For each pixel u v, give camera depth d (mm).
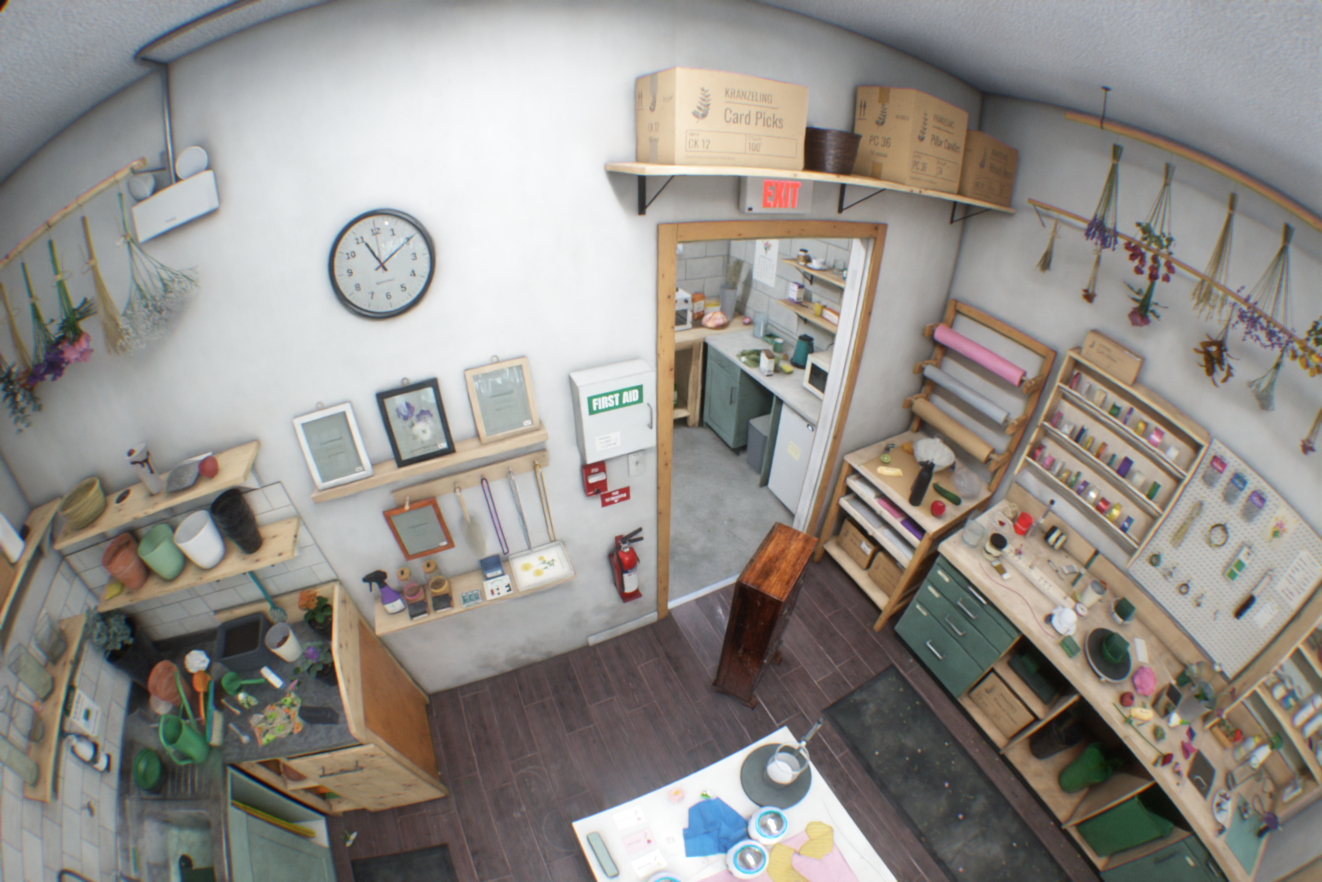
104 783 535
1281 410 699
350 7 640
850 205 1591
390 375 1276
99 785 502
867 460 2472
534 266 1306
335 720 1204
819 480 2640
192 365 916
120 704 852
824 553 3097
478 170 1073
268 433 1154
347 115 819
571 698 2259
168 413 925
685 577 2946
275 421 1150
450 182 1058
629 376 1542
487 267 1243
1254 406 830
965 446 2167
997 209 1622
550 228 1261
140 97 426
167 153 578
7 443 481
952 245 2053
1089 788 1399
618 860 1005
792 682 2337
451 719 2092
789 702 2240
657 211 1370
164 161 583
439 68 860
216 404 1014
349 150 876
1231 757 683
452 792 1770
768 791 1167
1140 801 1085
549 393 1572
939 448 2415
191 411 972
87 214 482
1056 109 1263
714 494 3586
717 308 4163
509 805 1757
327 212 937
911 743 1968
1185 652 1165
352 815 1550
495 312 1331
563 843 1631
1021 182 1609
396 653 1917
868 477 2367
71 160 353
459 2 765
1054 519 1912
